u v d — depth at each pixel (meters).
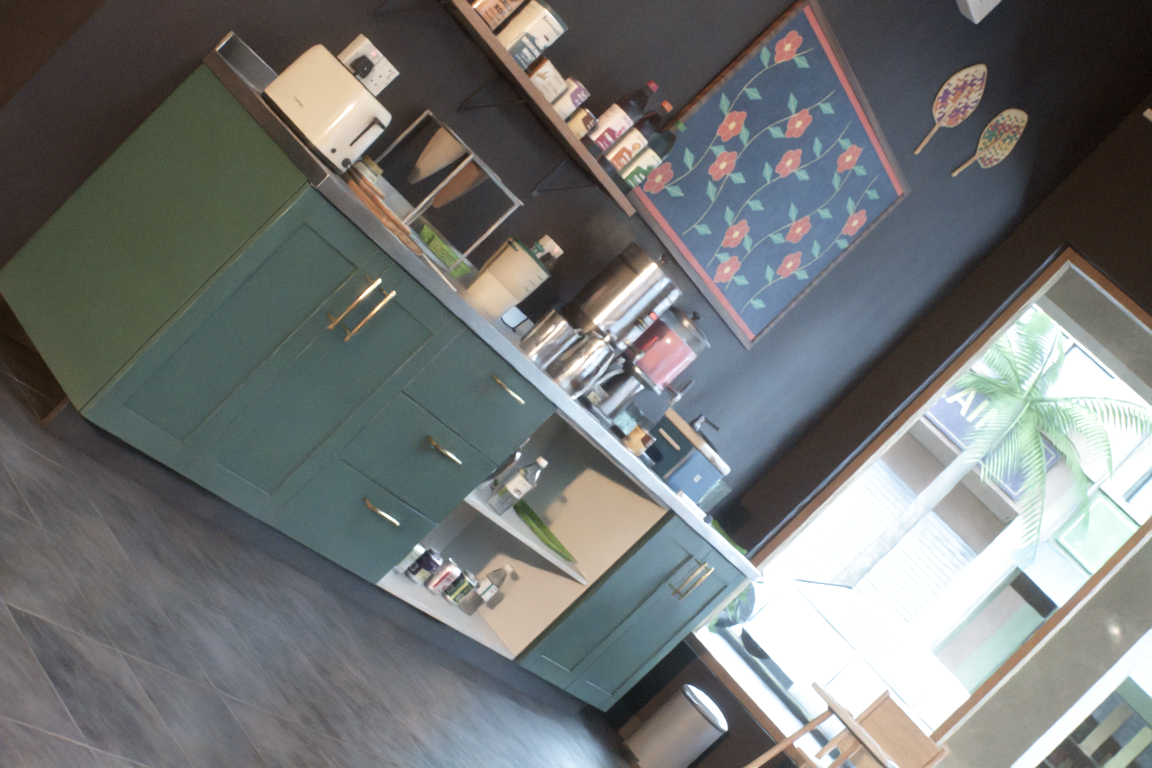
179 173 4.072
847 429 7.337
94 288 4.046
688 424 6.487
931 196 6.742
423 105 4.749
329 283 4.160
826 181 6.185
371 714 4.389
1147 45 7.047
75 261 4.103
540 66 4.731
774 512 7.329
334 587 5.118
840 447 7.320
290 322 4.164
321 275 4.125
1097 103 7.097
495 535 6.154
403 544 5.058
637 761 6.786
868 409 7.332
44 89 3.936
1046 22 6.432
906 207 6.679
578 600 5.964
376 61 4.488
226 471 4.362
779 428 7.206
